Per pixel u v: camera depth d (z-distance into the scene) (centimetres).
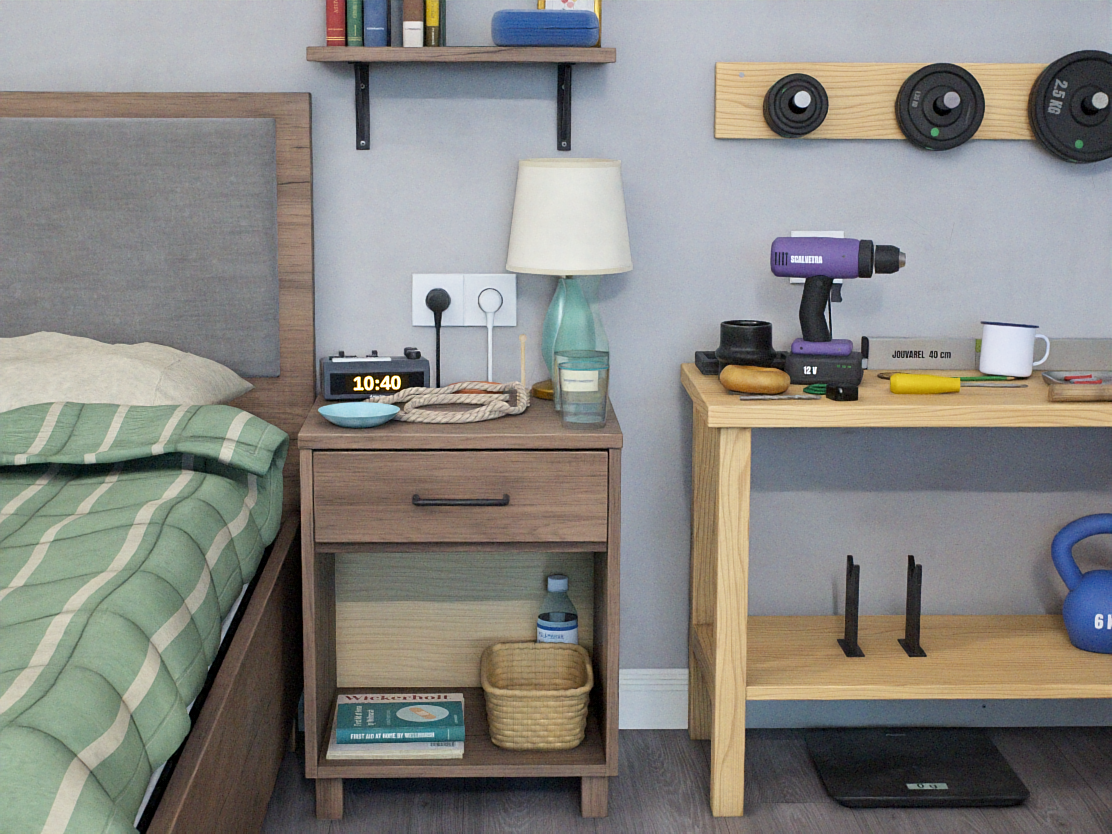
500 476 287.1
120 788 160.1
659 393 330.2
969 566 336.9
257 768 261.6
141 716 174.3
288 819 297.1
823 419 286.9
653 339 328.7
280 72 319.5
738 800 298.4
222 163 314.2
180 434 257.2
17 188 314.2
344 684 331.2
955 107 316.5
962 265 328.2
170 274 316.6
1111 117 316.6
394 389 312.8
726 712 296.0
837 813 300.4
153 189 314.5
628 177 324.1
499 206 324.2
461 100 321.1
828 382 303.4
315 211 323.4
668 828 294.2
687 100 322.3
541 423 294.2
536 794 307.7
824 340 304.4
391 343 327.4
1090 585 312.3
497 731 300.6
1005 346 308.9
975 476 334.3
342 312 326.3
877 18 321.0
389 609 329.2
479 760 296.7
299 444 285.2
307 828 293.6
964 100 316.9
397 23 318.8
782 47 321.3
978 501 335.0
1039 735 335.9
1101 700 340.0
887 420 287.2
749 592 336.4
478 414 295.1
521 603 329.8
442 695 323.2
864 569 336.4
